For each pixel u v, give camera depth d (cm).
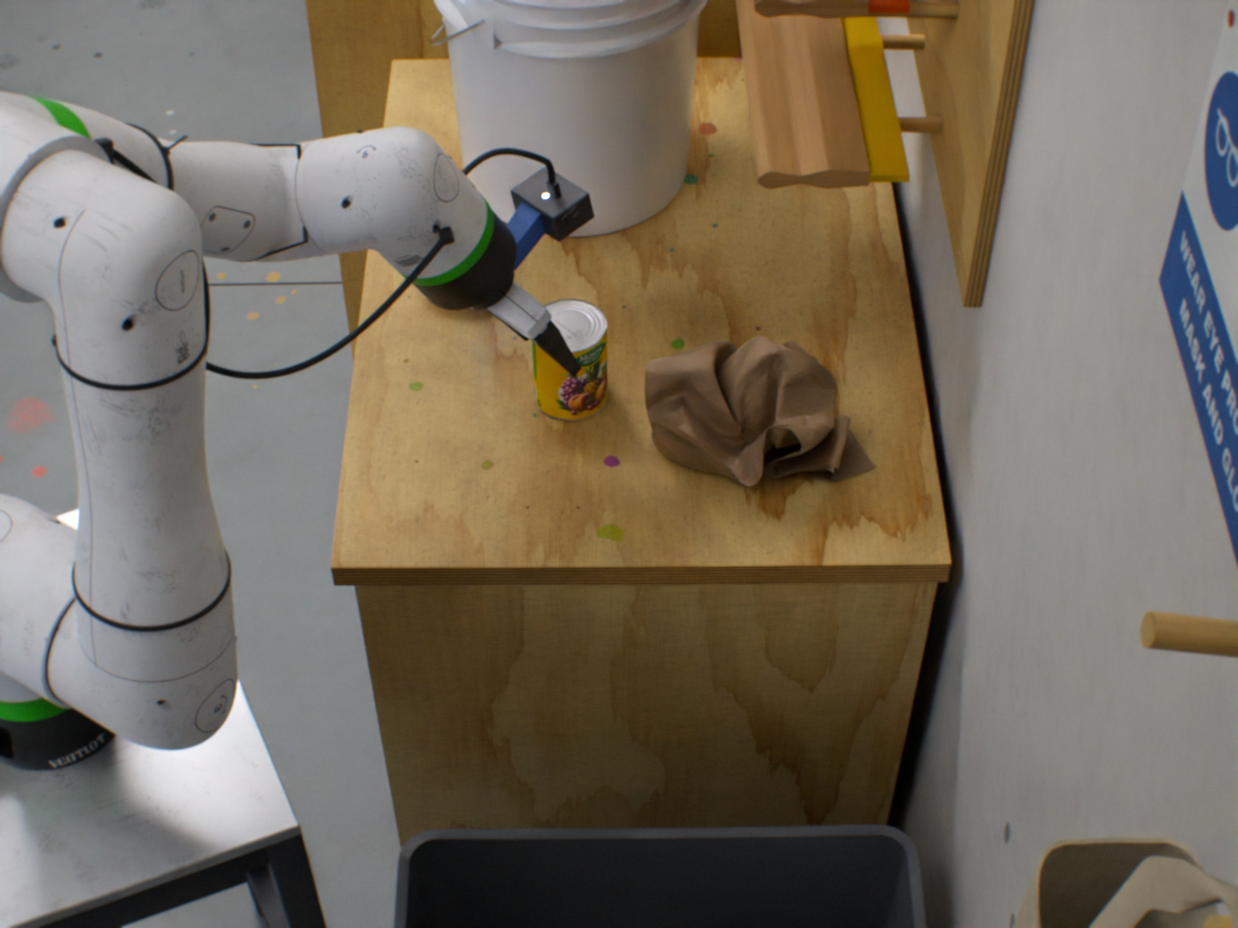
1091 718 138.6
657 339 208.2
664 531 190.6
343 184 165.5
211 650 148.6
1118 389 131.0
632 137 209.2
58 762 170.0
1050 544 152.3
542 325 182.0
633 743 211.0
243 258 169.1
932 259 207.5
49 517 160.1
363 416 200.6
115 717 150.9
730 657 199.2
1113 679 132.5
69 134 129.5
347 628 287.0
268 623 287.5
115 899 163.5
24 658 153.0
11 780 169.7
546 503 192.9
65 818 167.3
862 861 196.8
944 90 187.5
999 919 171.1
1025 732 161.4
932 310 208.0
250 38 384.7
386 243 168.6
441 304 178.8
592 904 202.3
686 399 197.0
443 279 173.8
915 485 194.7
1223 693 107.6
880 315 210.9
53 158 127.9
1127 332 128.4
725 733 209.8
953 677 196.2
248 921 254.3
